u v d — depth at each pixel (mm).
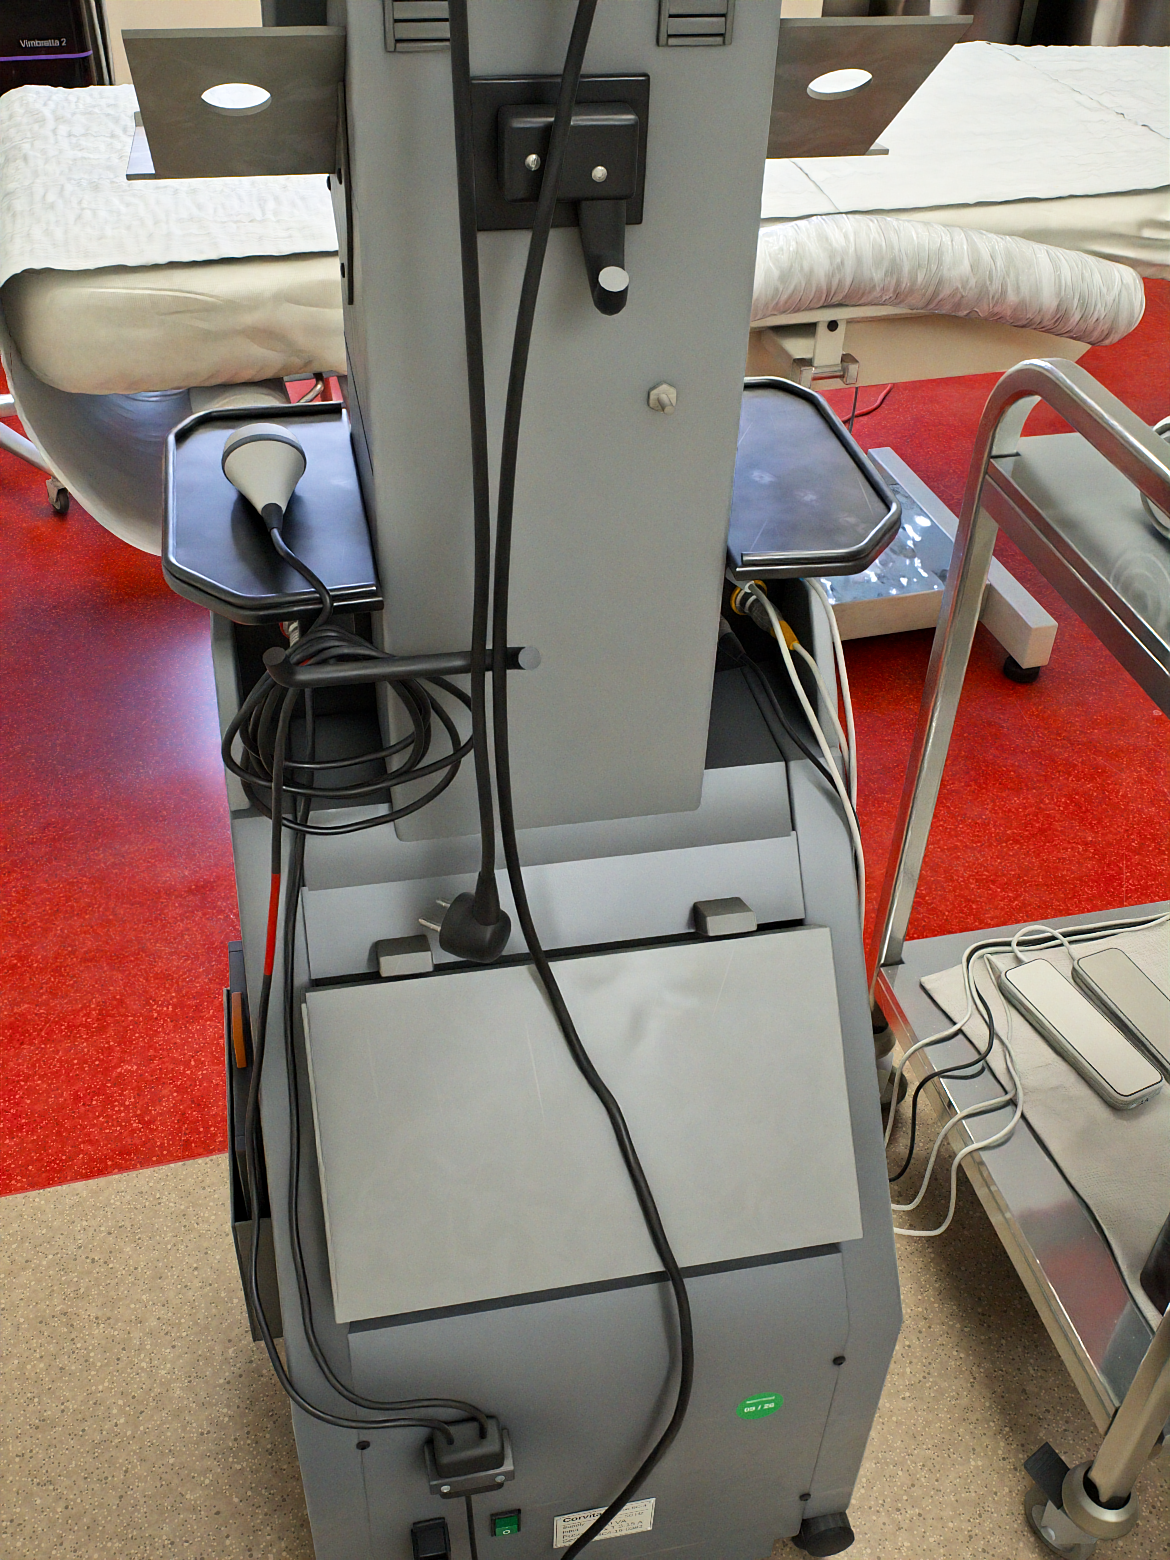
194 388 1620
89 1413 1304
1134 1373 1133
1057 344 1865
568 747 925
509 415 717
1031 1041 1375
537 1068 926
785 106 779
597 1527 1049
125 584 2308
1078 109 1906
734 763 986
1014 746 2067
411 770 869
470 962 1001
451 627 854
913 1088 1605
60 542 2395
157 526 1686
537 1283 923
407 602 839
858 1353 1009
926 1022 1394
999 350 1846
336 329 1518
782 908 986
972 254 1575
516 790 938
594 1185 931
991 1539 1245
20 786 1937
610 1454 1028
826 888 992
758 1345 977
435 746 904
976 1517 1259
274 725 1001
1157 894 1848
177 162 768
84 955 1715
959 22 710
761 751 996
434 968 998
